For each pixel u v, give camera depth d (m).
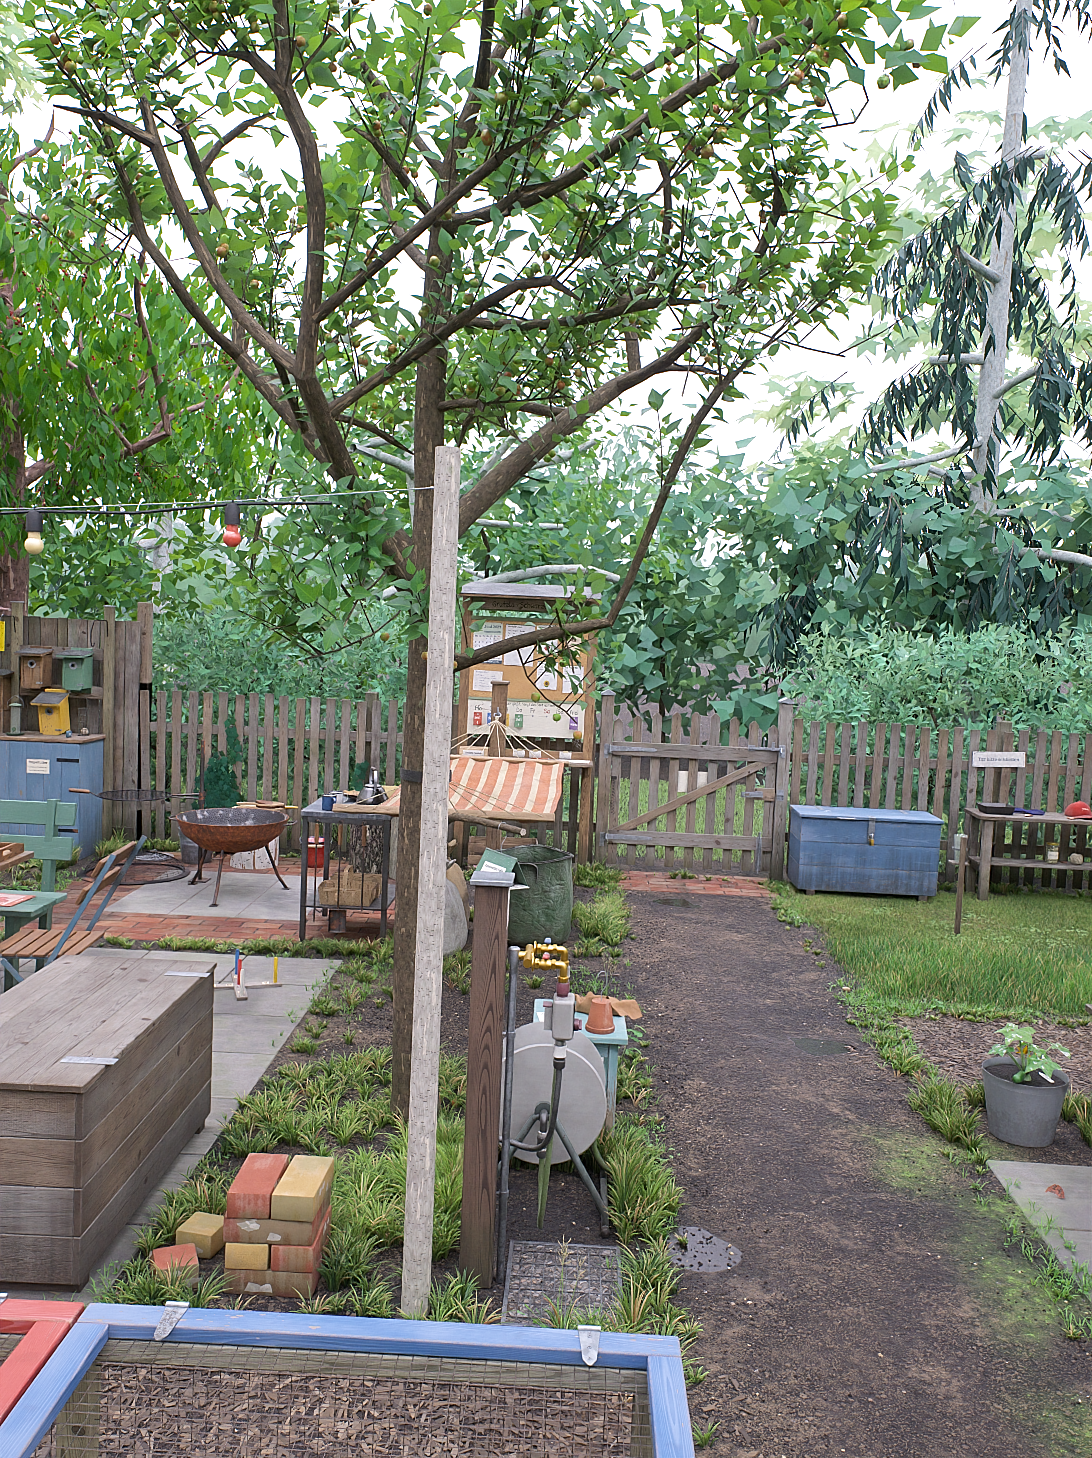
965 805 8.815
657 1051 5.181
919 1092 4.731
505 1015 5.563
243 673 9.795
